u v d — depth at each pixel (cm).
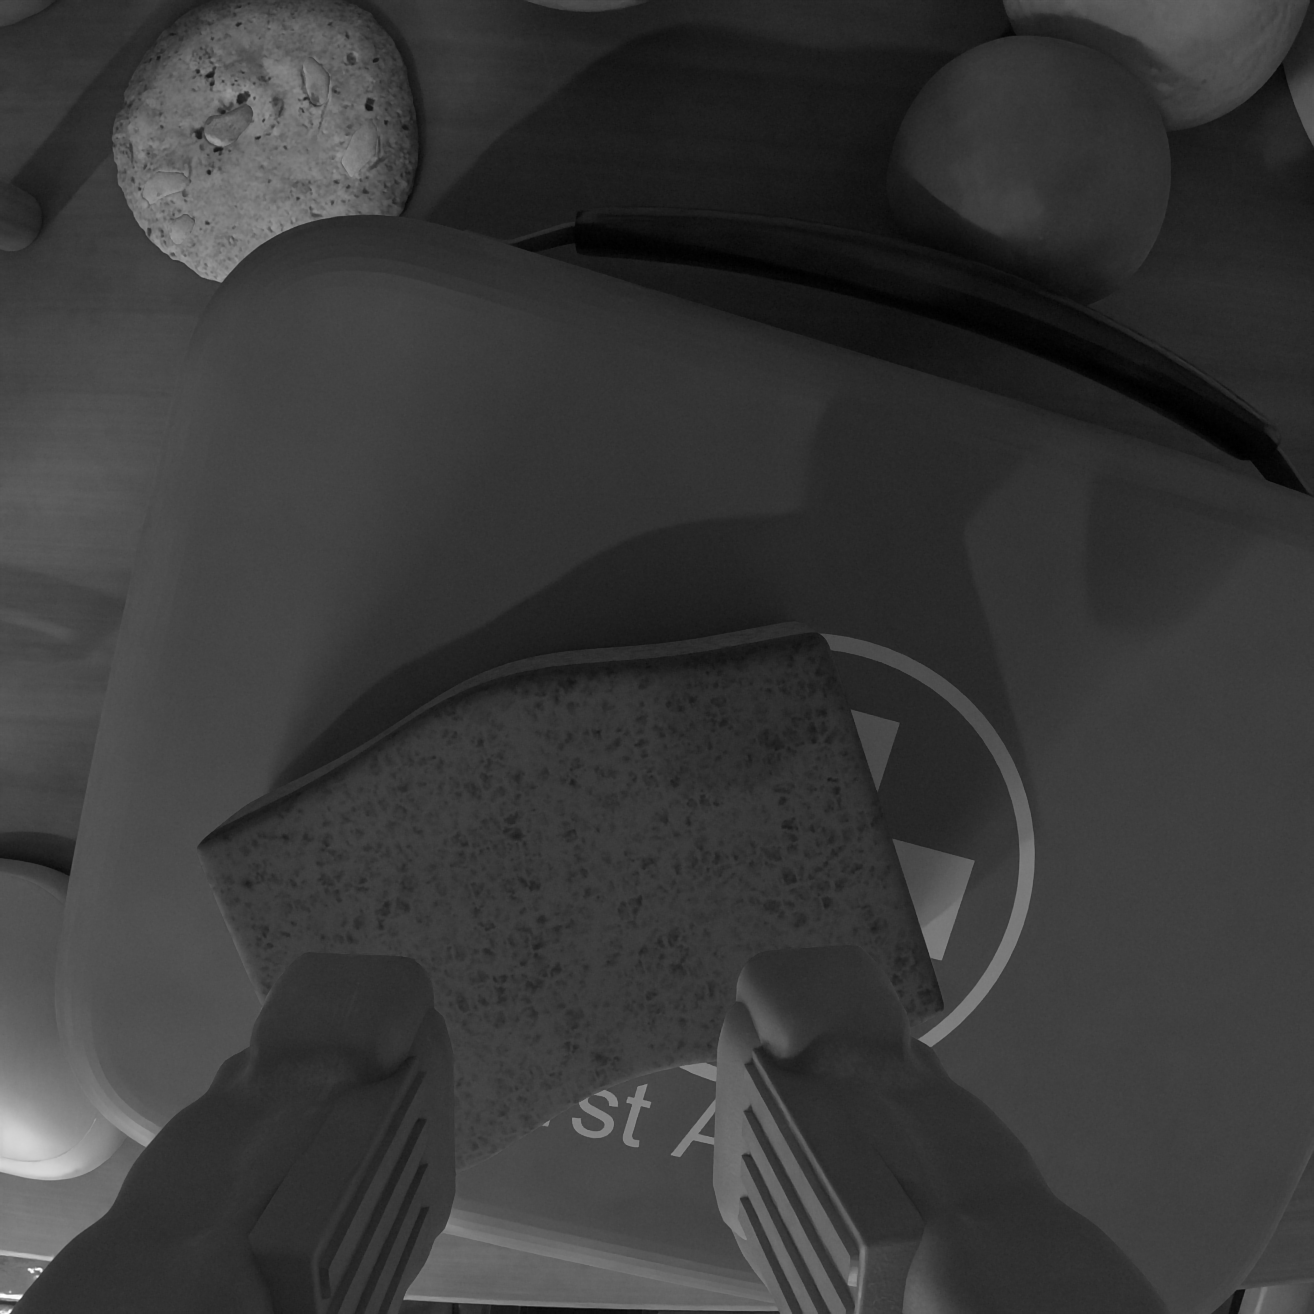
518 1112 17.0
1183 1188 20.9
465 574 18.4
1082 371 20.9
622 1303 29.9
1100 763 19.5
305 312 17.7
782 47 24.7
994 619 19.1
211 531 18.1
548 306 17.9
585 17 24.4
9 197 22.5
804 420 18.4
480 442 18.1
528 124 24.7
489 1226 20.3
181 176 23.7
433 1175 11.0
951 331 26.0
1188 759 19.6
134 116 23.5
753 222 19.2
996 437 18.7
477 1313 114.7
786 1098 10.2
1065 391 26.4
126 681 18.5
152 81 23.4
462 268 17.8
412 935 16.4
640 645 18.4
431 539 18.3
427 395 18.0
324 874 16.2
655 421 18.2
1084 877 19.8
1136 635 19.2
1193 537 19.0
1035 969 20.1
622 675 16.0
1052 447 18.8
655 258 20.1
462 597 18.5
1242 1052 20.6
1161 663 19.3
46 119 23.9
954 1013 20.1
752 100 24.9
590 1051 16.9
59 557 25.7
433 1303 114.2
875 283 19.8
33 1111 25.6
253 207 23.9
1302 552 19.2
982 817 19.6
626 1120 20.0
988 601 19.0
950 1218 8.5
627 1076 17.0
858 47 24.8
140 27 23.7
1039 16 21.8
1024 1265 8.1
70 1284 7.3
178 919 19.0
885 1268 8.3
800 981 11.0
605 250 19.9
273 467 18.0
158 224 24.1
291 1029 10.2
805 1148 9.5
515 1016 16.7
